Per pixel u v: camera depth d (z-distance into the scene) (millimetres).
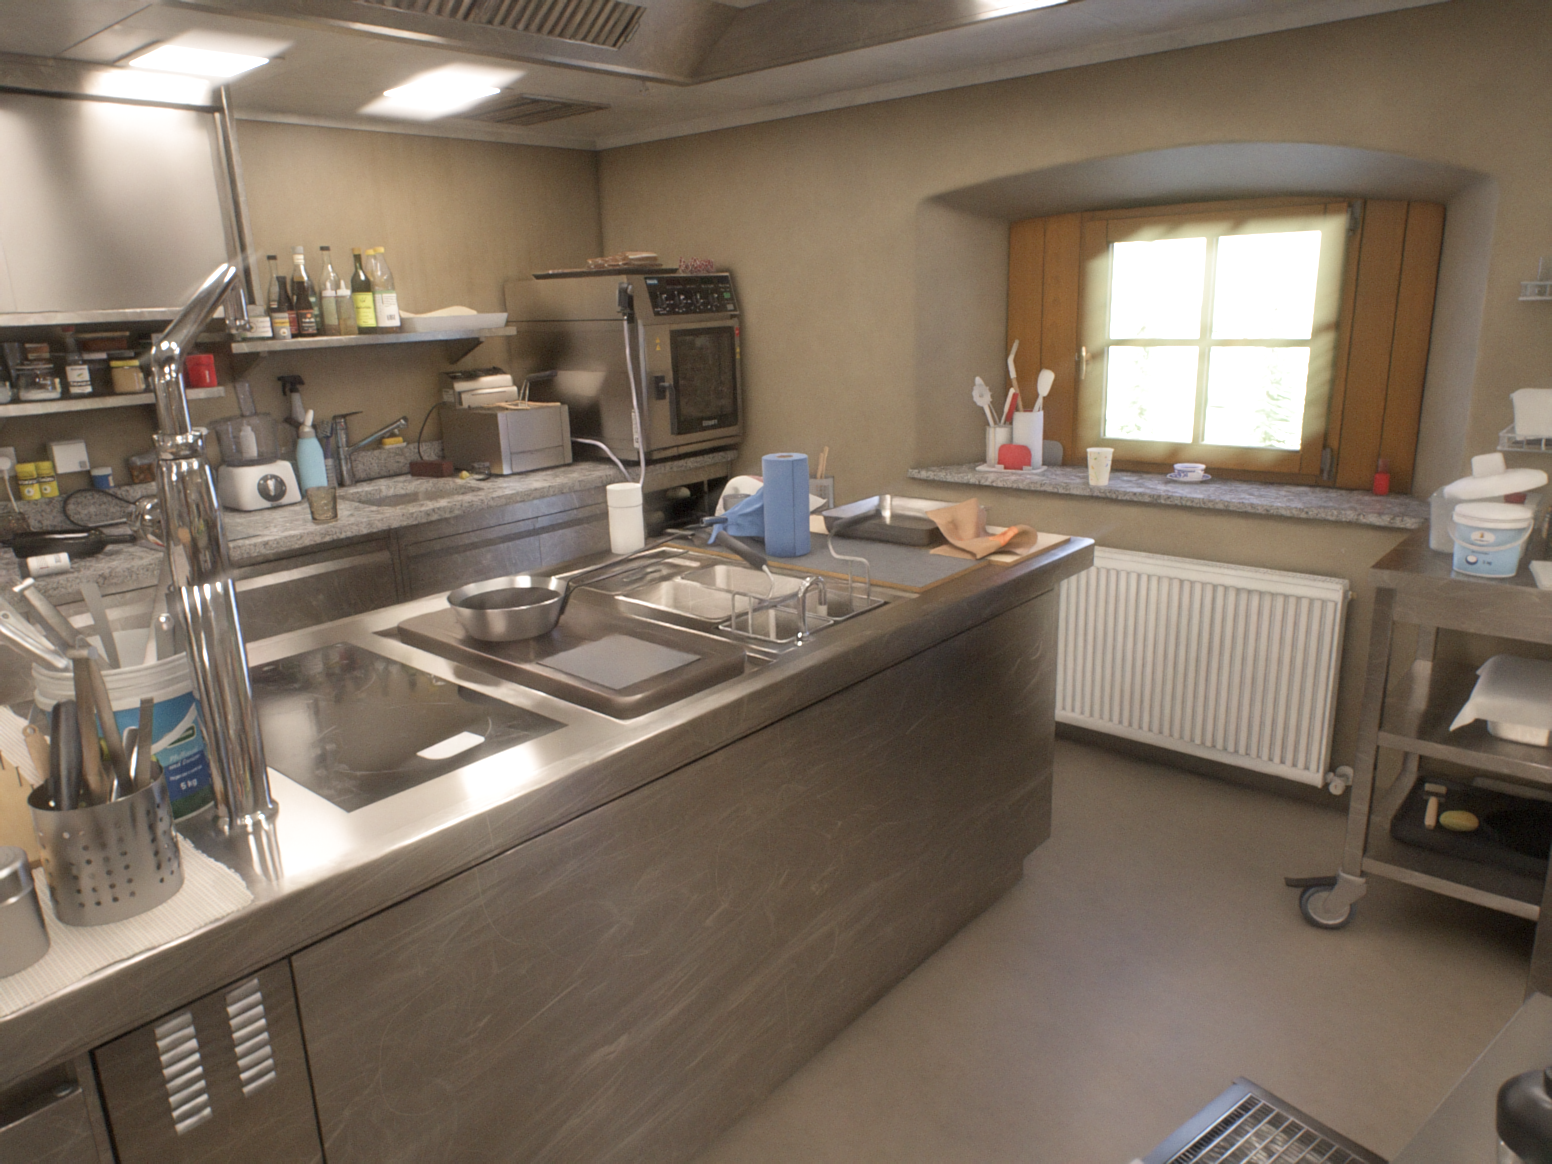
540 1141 1588
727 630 2084
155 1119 1155
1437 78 2596
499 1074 1509
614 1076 1687
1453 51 2564
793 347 4106
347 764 1519
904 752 2196
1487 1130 804
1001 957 2501
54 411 3009
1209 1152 1922
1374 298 3053
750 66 3242
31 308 2851
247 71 2994
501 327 4045
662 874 1701
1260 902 2681
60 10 2358
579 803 1492
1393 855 2480
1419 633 2805
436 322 3862
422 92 3395
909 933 2322
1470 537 2219
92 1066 1112
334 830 1329
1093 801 3230
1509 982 2350
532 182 4374
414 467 4004
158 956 1092
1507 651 2761
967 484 3725
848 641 1965
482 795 1408
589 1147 1669
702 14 3153
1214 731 3236
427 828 1325
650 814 1660
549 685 1781
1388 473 3127
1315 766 3051
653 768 1593
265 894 1190
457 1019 1439
